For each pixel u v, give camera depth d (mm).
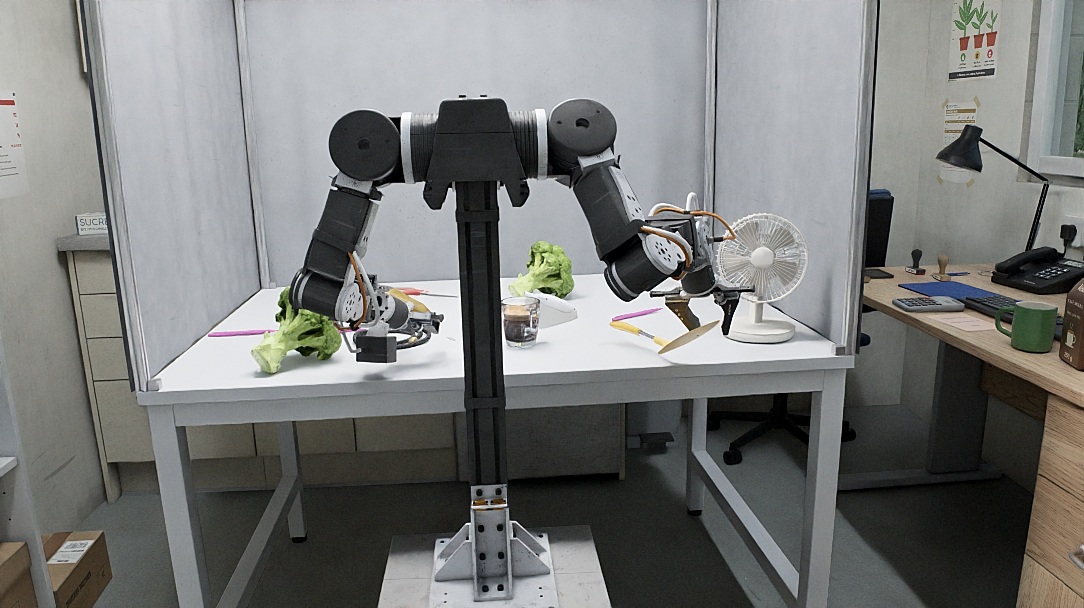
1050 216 2344
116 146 1220
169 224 1493
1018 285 2082
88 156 2550
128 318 1271
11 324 2089
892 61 2968
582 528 1421
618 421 2574
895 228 3123
